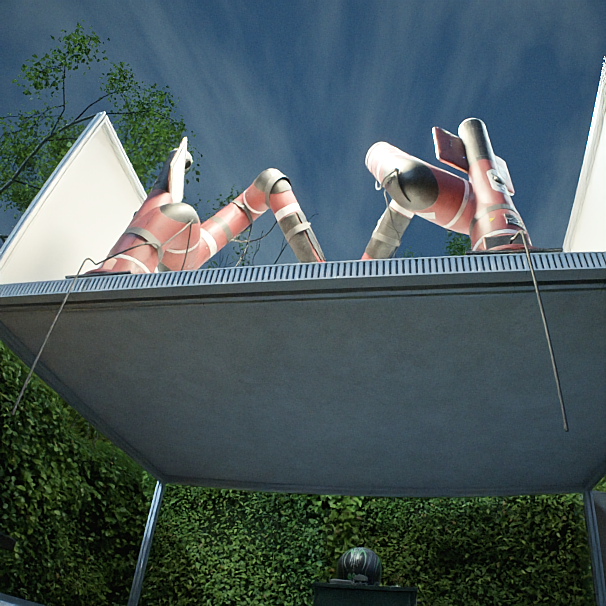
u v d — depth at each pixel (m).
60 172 1.514
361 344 1.126
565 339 1.027
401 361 1.164
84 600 3.087
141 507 3.614
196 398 1.449
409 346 1.112
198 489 3.887
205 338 1.182
